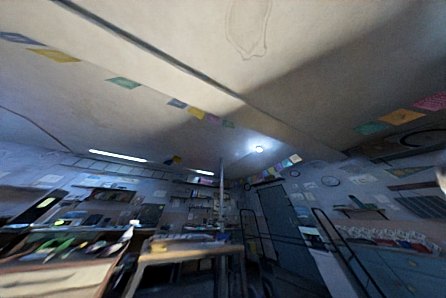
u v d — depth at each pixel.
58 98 1.273
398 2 0.639
